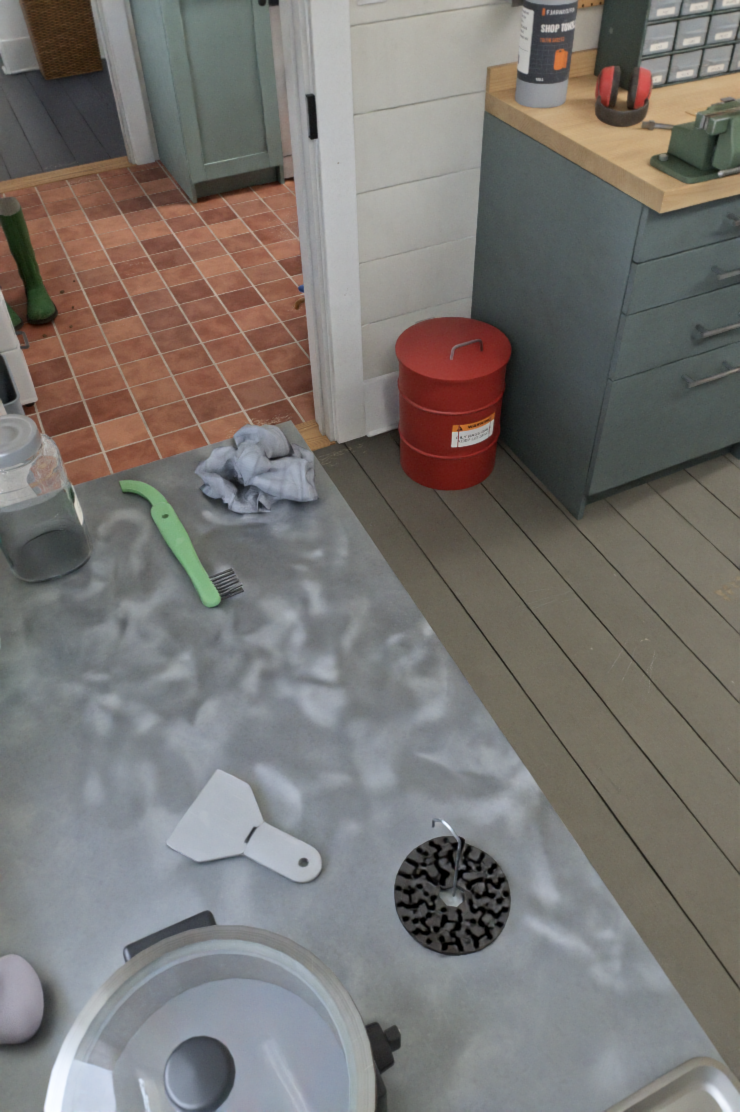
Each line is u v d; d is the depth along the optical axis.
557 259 1.997
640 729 1.846
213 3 3.314
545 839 0.717
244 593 0.922
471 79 2.005
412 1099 0.586
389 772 0.766
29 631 0.894
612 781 1.761
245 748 0.788
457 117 2.054
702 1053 0.599
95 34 5.136
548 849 0.710
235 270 3.365
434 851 0.705
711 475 2.420
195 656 0.864
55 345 3.016
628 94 1.885
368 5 1.796
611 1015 0.619
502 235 2.181
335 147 1.955
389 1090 0.590
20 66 5.300
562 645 2.013
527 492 2.392
